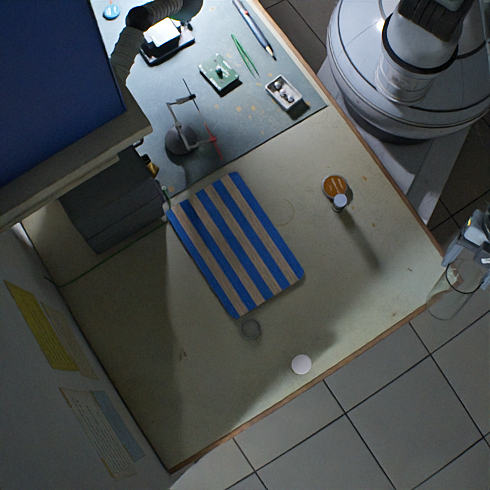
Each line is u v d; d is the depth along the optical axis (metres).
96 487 0.764
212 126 1.558
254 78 1.588
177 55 1.603
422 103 1.756
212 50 1.606
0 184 0.633
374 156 1.544
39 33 0.470
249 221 1.502
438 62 1.504
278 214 1.510
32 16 0.448
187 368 1.429
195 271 1.479
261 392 1.418
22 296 1.039
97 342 1.441
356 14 1.765
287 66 1.597
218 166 1.535
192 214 1.505
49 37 0.482
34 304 1.092
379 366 2.201
